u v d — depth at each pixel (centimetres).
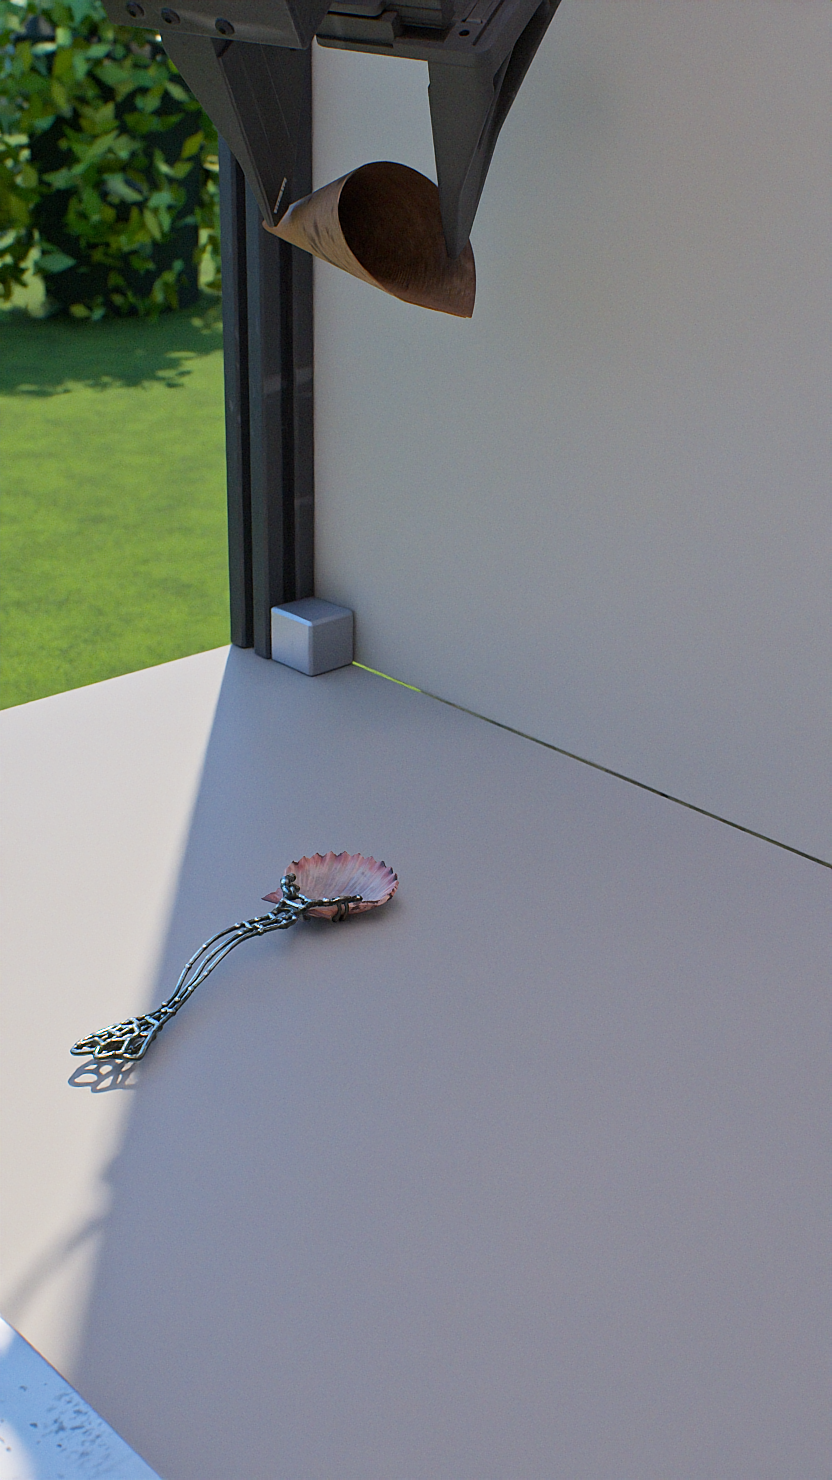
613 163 65.1
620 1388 42.1
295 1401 41.5
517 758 74.7
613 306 66.9
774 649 65.6
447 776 72.9
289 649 83.0
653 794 71.7
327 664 82.9
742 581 65.8
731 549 65.8
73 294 603.3
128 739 75.8
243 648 85.7
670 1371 42.6
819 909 63.3
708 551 66.7
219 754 74.5
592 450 69.6
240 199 77.3
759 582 65.3
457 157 57.8
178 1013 56.4
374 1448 40.2
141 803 70.2
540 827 68.8
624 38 63.3
